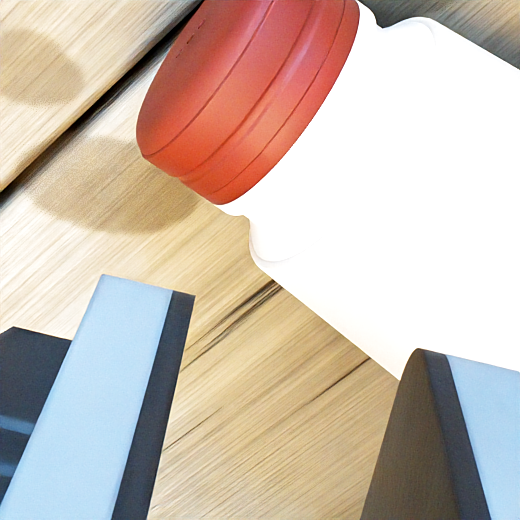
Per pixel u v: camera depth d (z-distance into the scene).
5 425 0.061
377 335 0.155
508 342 0.147
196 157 0.149
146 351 0.063
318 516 0.238
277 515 0.238
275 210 0.153
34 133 0.192
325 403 0.223
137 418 0.056
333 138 0.146
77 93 0.188
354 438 0.228
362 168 0.145
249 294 0.209
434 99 0.144
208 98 0.144
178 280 0.207
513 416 0.064
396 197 0.142
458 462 0.058
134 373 0.060
